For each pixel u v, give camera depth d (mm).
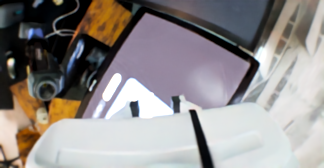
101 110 357
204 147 63
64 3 337
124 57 354
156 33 328
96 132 92
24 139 845
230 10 171
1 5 152
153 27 335
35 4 248
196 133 77
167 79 295
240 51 238
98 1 328
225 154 68
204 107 254
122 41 366
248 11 155
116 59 365
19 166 989
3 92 529
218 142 78
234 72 241
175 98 151
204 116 102
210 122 95
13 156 882
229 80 243
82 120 107
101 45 419
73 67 375
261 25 150
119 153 77
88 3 407
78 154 74
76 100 456
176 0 217
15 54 276
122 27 454
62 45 405
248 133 78
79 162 68
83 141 83
